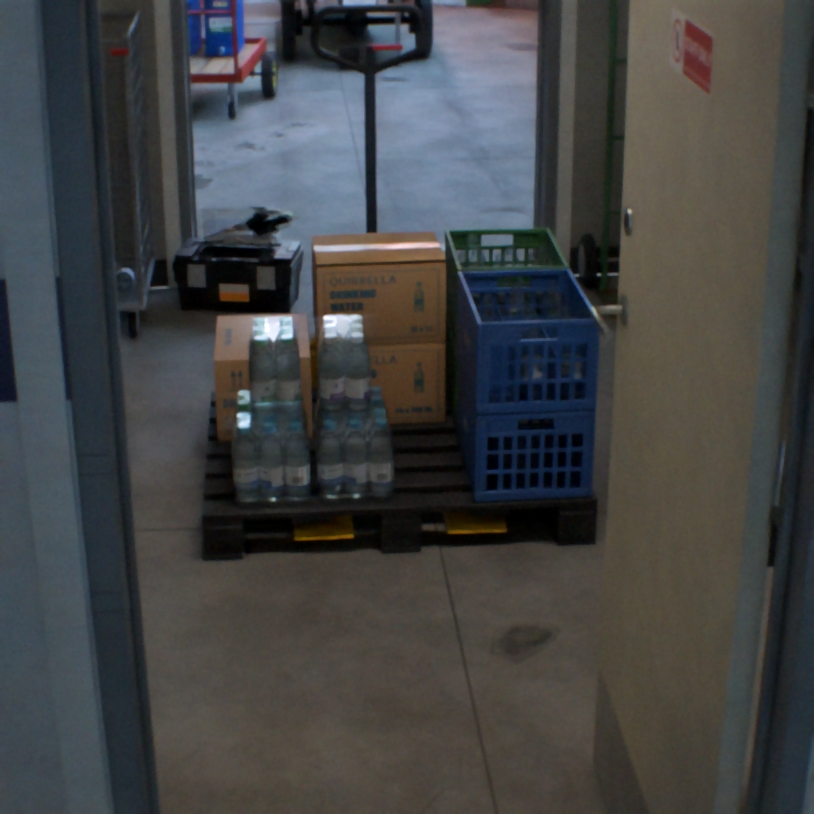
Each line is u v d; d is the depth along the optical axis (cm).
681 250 235.7
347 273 428.6
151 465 453.3
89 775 197.2
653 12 246.2
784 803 209.7
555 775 318.1
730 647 215.3
